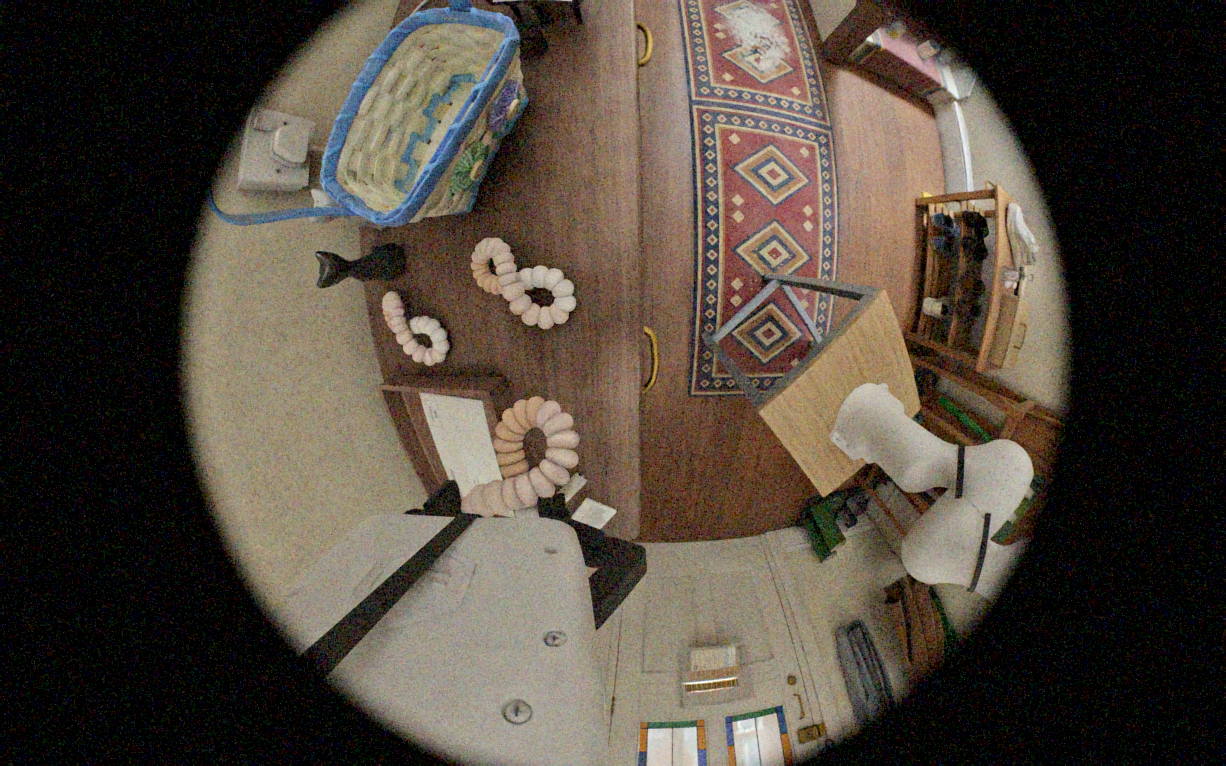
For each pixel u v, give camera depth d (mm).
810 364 442
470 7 76
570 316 261
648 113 800
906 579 554
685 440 1228
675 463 1276
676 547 1449
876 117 643
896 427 318
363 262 198
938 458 216
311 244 183
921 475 237
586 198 224
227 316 81
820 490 534
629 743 353
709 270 980
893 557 920
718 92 736
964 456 175
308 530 146
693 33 632
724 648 733
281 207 125
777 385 485
